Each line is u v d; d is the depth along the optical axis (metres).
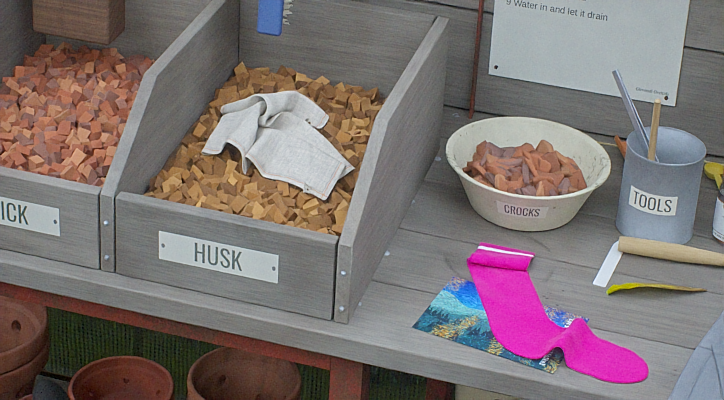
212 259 2.009
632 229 2.194
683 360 1.974
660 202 2.159
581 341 1.977
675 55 2.358
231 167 2.131
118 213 2.020
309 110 2.224
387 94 2.346
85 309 2.107
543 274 2.118
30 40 2.419
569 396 1.921
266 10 2.232
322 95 2.299
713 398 1.908
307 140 2.155
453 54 2.457
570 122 2.450
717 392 1.918
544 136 2.315
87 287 2.050
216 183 2.113
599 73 2.401
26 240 2.076
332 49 2.341
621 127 2.431
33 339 2.670
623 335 2.012
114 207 2.022
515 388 1.937
